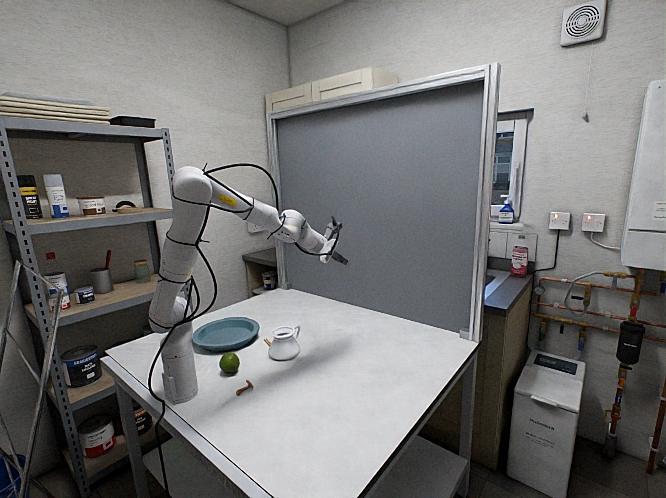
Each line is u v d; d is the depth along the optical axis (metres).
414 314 1.592
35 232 1.374
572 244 1.761
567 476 1.501
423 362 1.254
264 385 1.147
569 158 1.700
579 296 1.786
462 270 1.404
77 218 1.533
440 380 1.143
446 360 1.262
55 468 1.809
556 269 1.829
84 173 1.770
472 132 1.277
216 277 2.447
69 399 1.566
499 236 1.971
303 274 2.027
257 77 2.520
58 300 0.818
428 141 1.391
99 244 1.859
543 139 1.753
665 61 1.429
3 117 1.265
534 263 1.877
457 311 1.453
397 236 1.569
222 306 2.514
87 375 1.658
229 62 2.332
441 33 1.967
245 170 2.533
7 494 1.430
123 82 1.858
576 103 1.641
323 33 2.477
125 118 1.609
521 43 1.734
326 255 1.158
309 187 1.860
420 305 1.562
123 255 1.958
